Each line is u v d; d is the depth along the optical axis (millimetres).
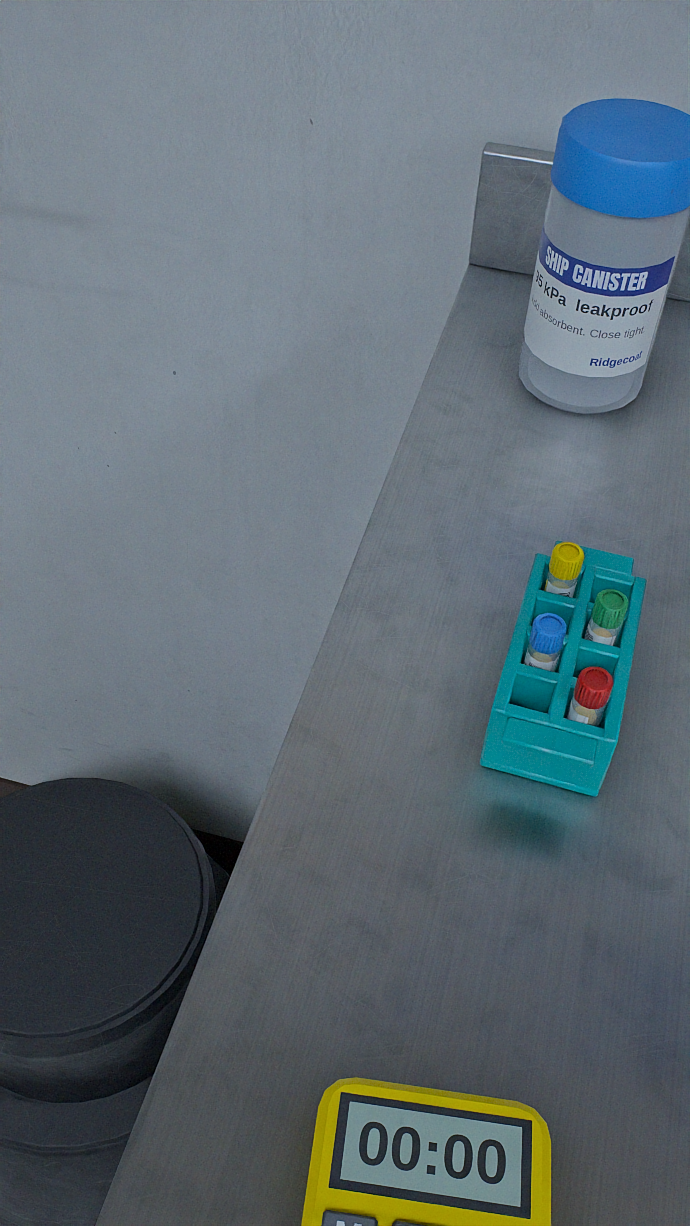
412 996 359
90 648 1102
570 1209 318
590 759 381
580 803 411
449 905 381
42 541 1001
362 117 640
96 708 1180
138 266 757
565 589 434
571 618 426
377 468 829
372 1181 305
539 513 518
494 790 413
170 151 689
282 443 837
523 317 628
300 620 982
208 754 1185
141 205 722
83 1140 976
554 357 550
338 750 424
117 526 958
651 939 375
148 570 990
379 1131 314
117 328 801
